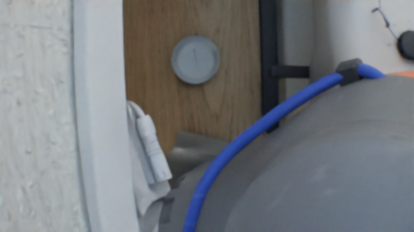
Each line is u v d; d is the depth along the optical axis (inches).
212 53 20.72
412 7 9.40
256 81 20.89
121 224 6.93
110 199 6.75
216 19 20.89
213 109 20.89
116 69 7.18
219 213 6.05
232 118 20.89
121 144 7.18
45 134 6.17
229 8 20.89
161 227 7.04
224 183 6.41
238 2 20.89
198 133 20.89
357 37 9.47
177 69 20.51
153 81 20.89
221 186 6.41
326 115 4.89
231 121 20.89
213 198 6.36
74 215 6.58
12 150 5.47
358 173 3.25
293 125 5.69
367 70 5.61
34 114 5.98
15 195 5.41
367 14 9.40
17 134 5.60
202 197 6.08
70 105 6.78
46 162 6.13
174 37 20.89
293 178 3.73
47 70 6.30
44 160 6.09
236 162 6.73
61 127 6.54
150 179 8.92
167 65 20.89
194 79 20.62
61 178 6.41
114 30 7.16
